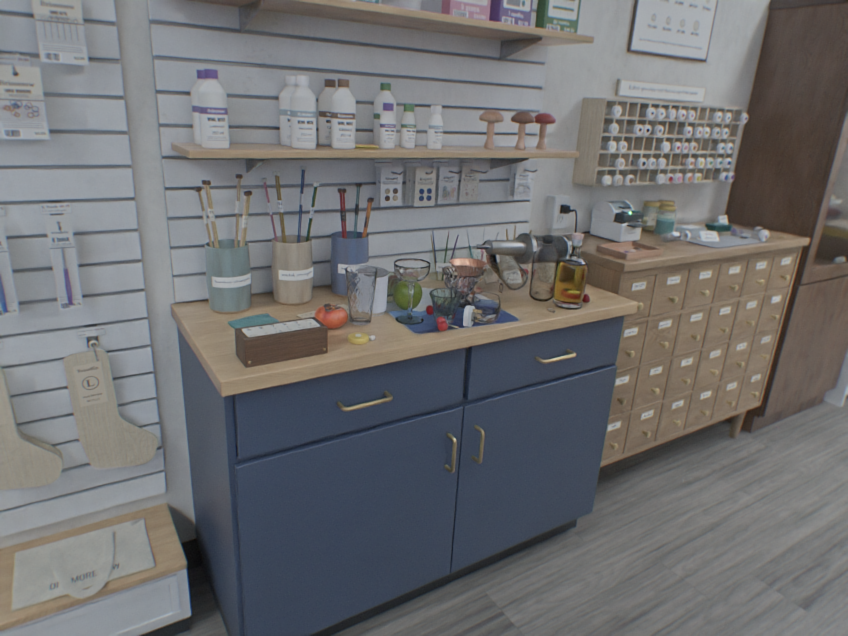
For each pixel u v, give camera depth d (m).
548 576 1.879
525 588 1.827
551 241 1.631
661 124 2.236
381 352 1.336
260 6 1.294
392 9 1.401
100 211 1.395
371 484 1.463
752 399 2.633
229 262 1.464
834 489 2.408
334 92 1.528
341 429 1.363
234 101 1.477
